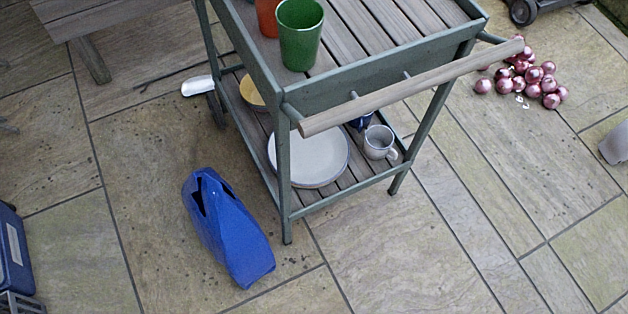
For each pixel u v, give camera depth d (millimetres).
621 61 1881
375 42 741
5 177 1431
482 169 1555
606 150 1592
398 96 638
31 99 1597
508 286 1348
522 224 1457
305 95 683
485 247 1409
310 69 702
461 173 1540
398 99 643
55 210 1385
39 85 1631
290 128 786
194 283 1301
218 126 1510
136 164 1487
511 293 1337
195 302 1274
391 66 734
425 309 1301
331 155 1249
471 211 1471
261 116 1325
